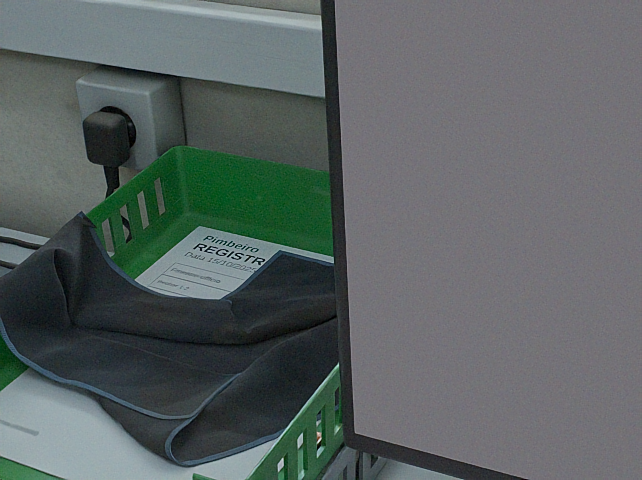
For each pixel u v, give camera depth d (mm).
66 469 783
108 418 826
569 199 581
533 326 624
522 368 639
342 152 625
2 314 861
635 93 543
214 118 1042
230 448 792
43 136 1139
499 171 591
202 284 962
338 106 614
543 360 631
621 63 539
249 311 911
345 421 713
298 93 957
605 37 537
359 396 698
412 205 622
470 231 614
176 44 986
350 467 811
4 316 862
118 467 783
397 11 575
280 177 1001
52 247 884
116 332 909
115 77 1030
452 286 634
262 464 688
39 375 870
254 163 1006
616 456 639
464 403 667
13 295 863
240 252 1000
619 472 643
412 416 687
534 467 666
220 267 982
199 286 959
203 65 984
